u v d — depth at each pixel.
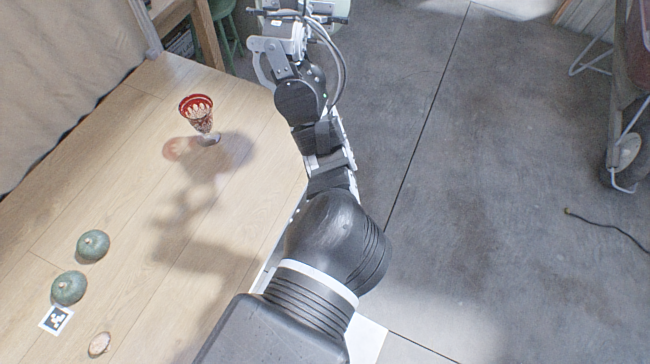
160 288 0.790
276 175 0.955
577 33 2.515
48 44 0.846
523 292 1.545
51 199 0.885
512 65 2.299
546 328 1.472
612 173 1.698
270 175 0.954
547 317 1.495
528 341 1.443
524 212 1.749
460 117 2.045
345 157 0.557
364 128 1.966
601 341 1.455
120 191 0.907
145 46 1.145
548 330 1.468
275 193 0.927
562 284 1.572
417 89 2.141
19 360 0.702
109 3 0.950
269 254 0.850
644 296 1.561
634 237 1.709
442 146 1.931
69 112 0.974
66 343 0.723
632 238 1.697
